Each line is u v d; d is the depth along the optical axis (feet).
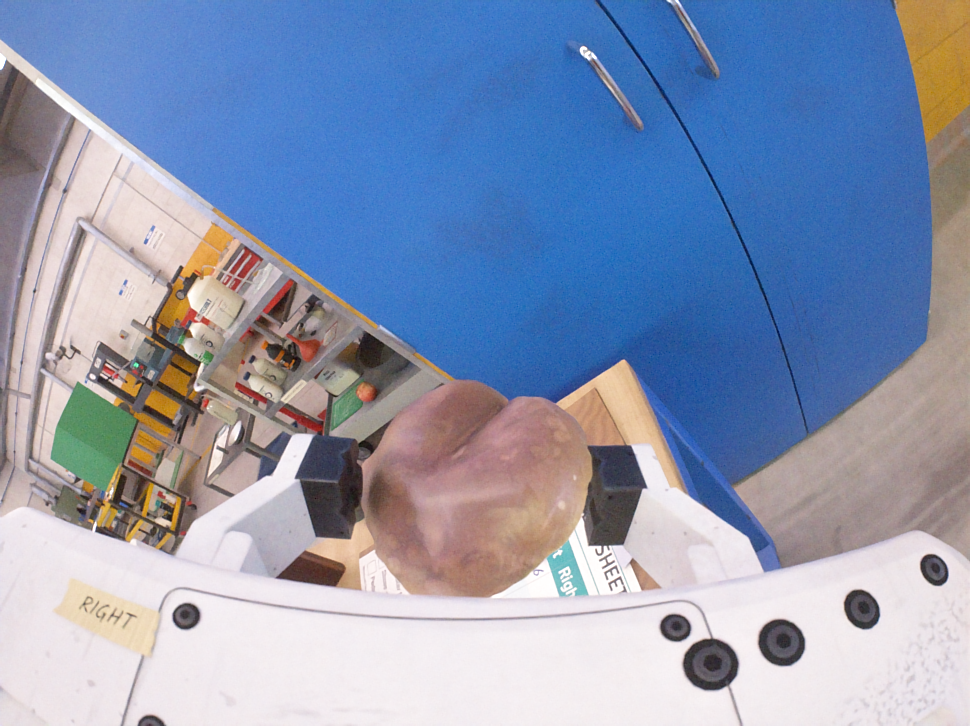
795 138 1.473
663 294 1.964
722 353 2.282
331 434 7.004
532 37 1.202
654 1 1.120
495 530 0.283
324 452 0.318
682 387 2.421
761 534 2.468
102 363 15.965
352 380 7.263
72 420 10.964
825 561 0.195
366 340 7.103
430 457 0.335
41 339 15.097
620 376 1.356
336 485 0.294
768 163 1.554
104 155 11.447
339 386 7.315
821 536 2.717
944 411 2.324
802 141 1.482
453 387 0.381
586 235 1.724
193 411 18.714
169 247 14.547
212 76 1.110
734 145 1.498
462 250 1.706
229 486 11.301
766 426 2.874
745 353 2.311
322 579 1.678
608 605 0.187
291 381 6.342
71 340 16.174
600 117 1.407
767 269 1.931
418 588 0.294
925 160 1.508
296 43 1.108
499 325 1.970
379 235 1.617
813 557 2.680
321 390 9.899
